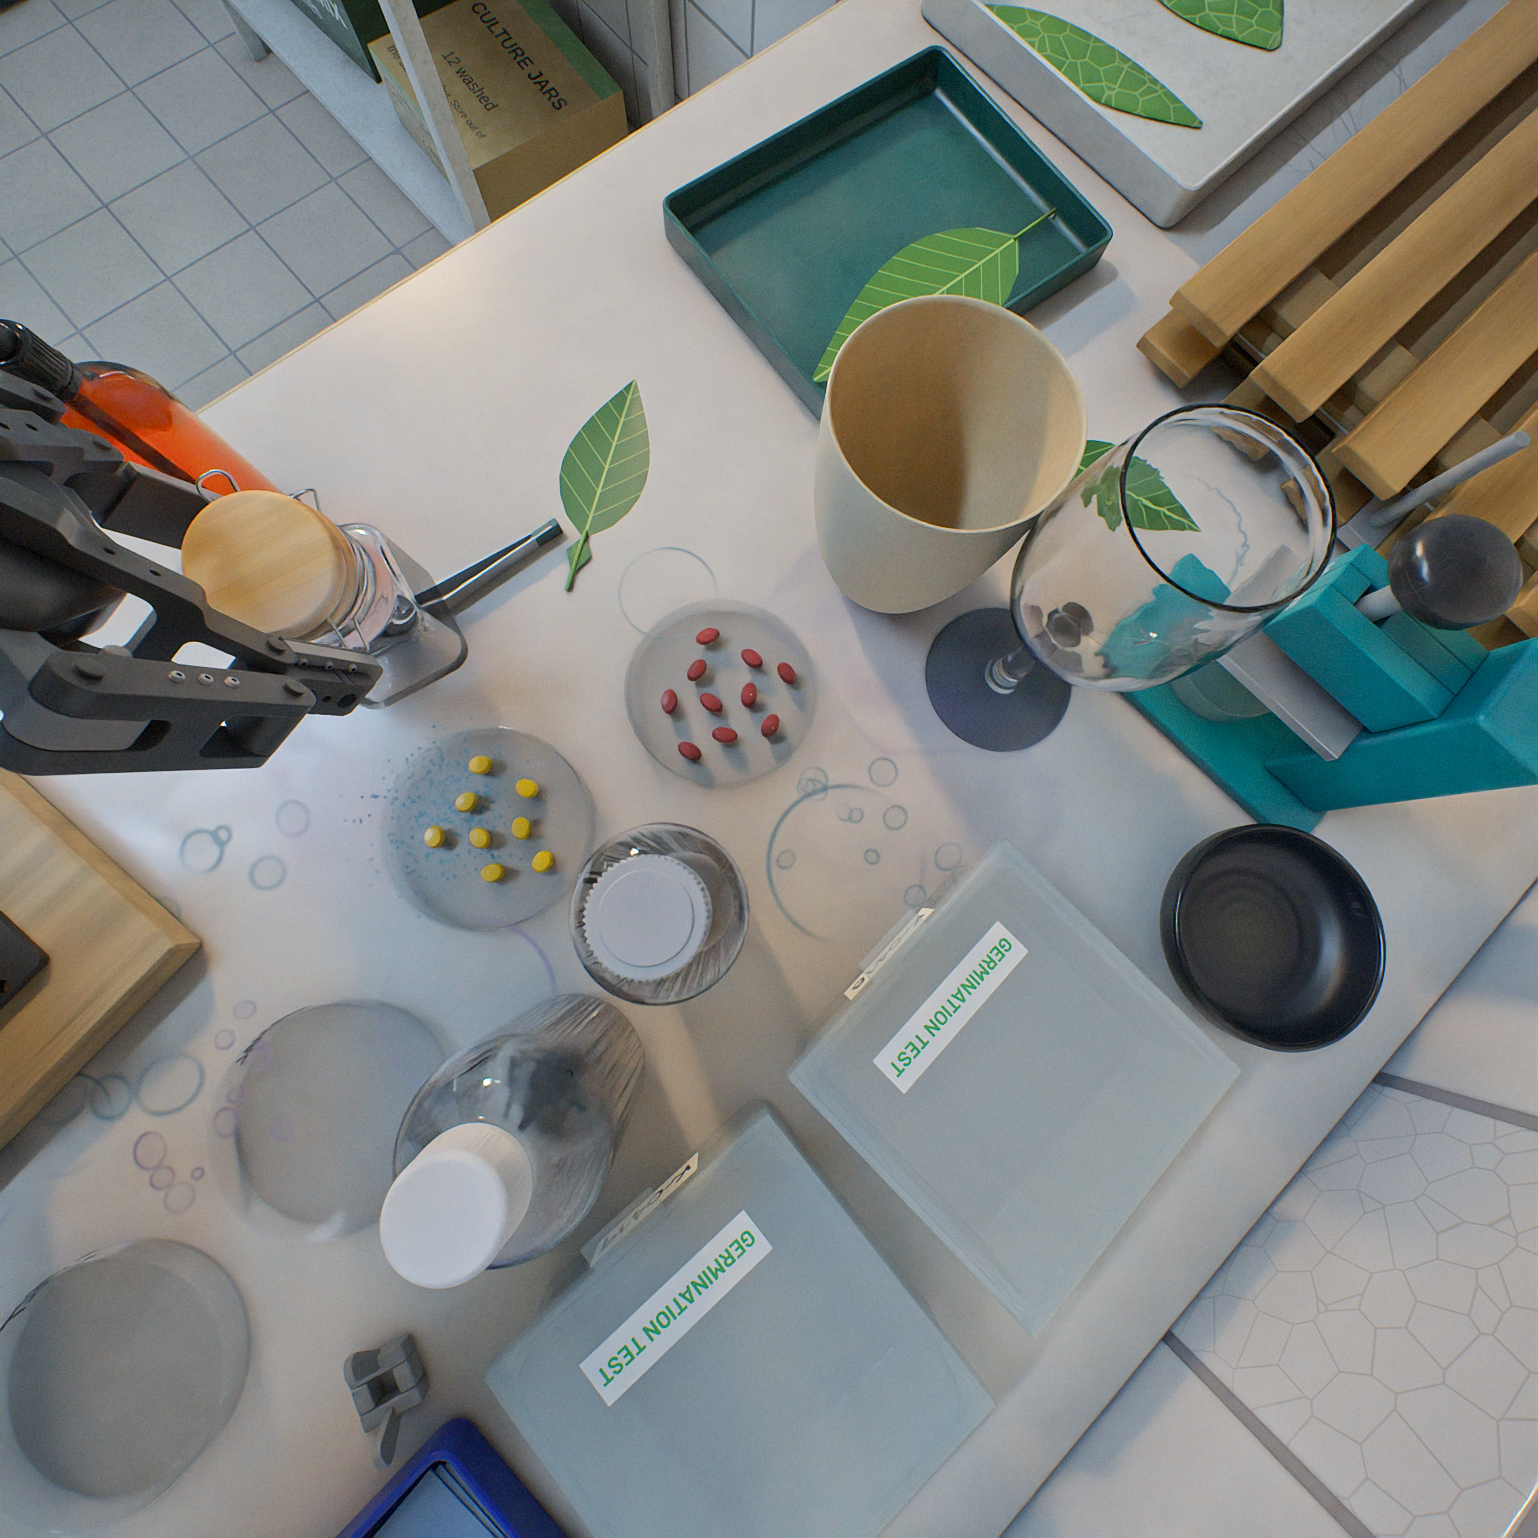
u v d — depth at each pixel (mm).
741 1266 234
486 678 316
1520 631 337
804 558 337
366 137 1244
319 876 295
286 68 1422
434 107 924
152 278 1318
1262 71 410
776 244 365
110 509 214
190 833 295
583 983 295
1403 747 261
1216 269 329
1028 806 323
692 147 376
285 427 331
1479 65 365
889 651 332
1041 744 329
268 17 1275
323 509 325
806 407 352
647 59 1100
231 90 1404
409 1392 258
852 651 330
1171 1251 292
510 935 297
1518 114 385
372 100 1259
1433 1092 291
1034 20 403
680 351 353
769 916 306
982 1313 283
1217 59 409
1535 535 326
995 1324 283
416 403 338
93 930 270
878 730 324
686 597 329
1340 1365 237
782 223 367
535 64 1153
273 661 191
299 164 1384
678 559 333
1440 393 326
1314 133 408
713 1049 294
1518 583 218
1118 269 381
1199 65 407
